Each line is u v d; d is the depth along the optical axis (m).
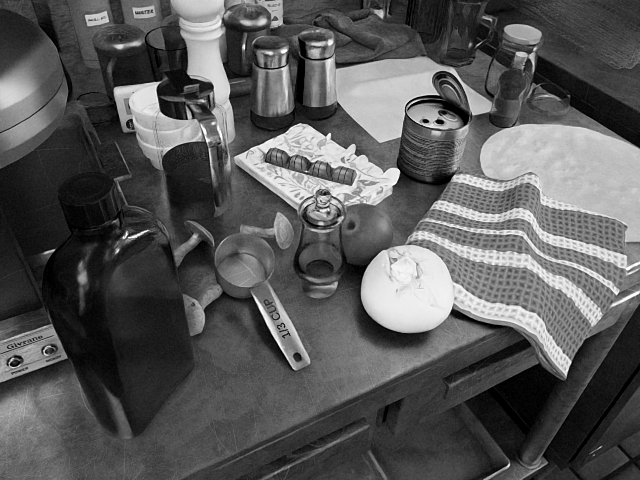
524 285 0.528
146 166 0.693
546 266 0.561
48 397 0.457
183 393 0.464
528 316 0.515
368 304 0.499
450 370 0.529
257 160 0.679
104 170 0.577
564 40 1.013
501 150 0.737
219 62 0.670
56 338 0.452
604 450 1.183
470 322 0.528
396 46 0.940
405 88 0.851
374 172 0.668
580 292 0.554
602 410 1.044
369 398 0.482
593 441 1.093
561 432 1.168
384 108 0.812
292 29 0.956
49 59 0.461
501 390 1.341
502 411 1.197
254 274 0.554
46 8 0.935
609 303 0.571
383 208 0.648
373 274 0.505
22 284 0.425
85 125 0.665
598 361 0.869
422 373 0.503
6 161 0.440
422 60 0.929
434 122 0.663
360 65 0.909
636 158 0.735
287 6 1.140
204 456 0.425
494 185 0.654
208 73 0.665
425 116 0.675
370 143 0.746
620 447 1.413
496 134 0.766
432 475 1.087
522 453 1.101
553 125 0.790
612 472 1.365
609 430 1.070
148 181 0.671
